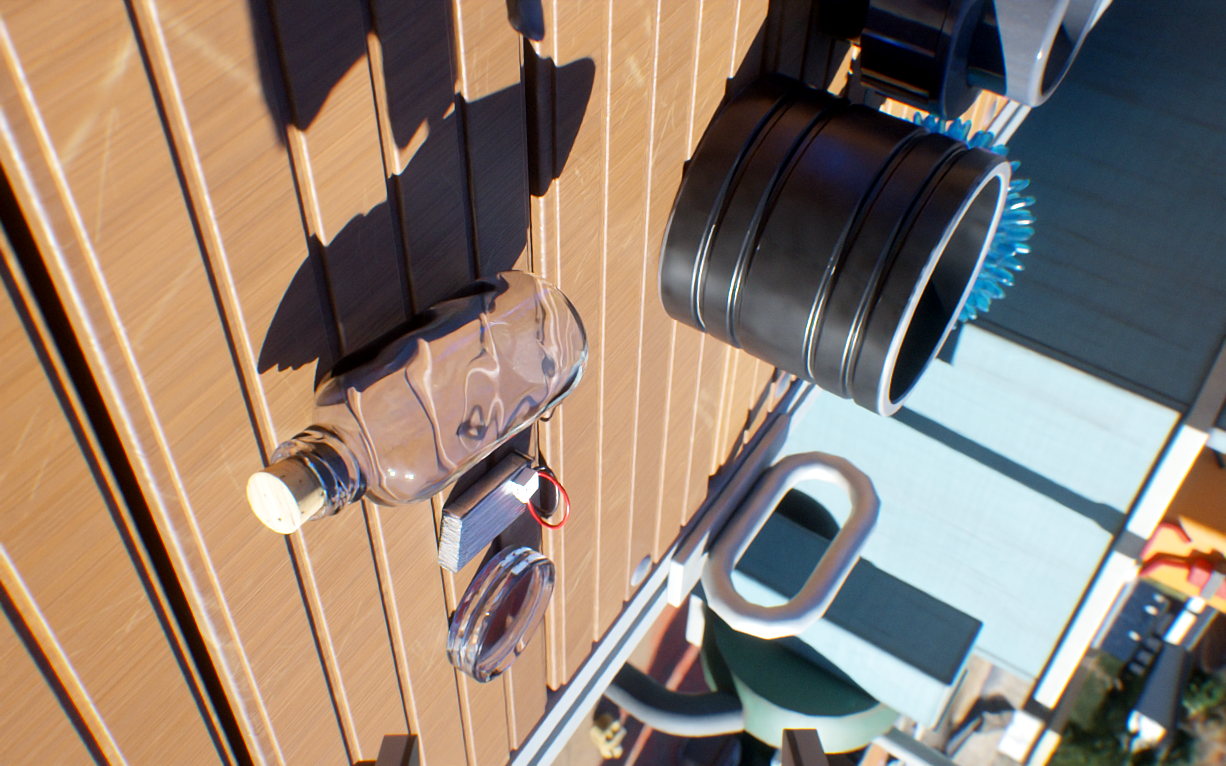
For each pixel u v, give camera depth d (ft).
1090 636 4.033
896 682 3.317
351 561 1.212
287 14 0.823
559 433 1.527
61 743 0.954
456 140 1.053
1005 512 3.939
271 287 0.928
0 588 0.838
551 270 1.324
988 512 3.982
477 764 1.781
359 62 0.904
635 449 1.784
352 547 1.202
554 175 1.236
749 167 1.471
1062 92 4.241
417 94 0.979
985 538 4.066
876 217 1.415
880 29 1.557
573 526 1.699
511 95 1.096
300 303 0.966
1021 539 3.976
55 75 0.694
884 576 3.409
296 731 1.268
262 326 0.939
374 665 1.355
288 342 0.975
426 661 1.470
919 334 1.682
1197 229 3.805
